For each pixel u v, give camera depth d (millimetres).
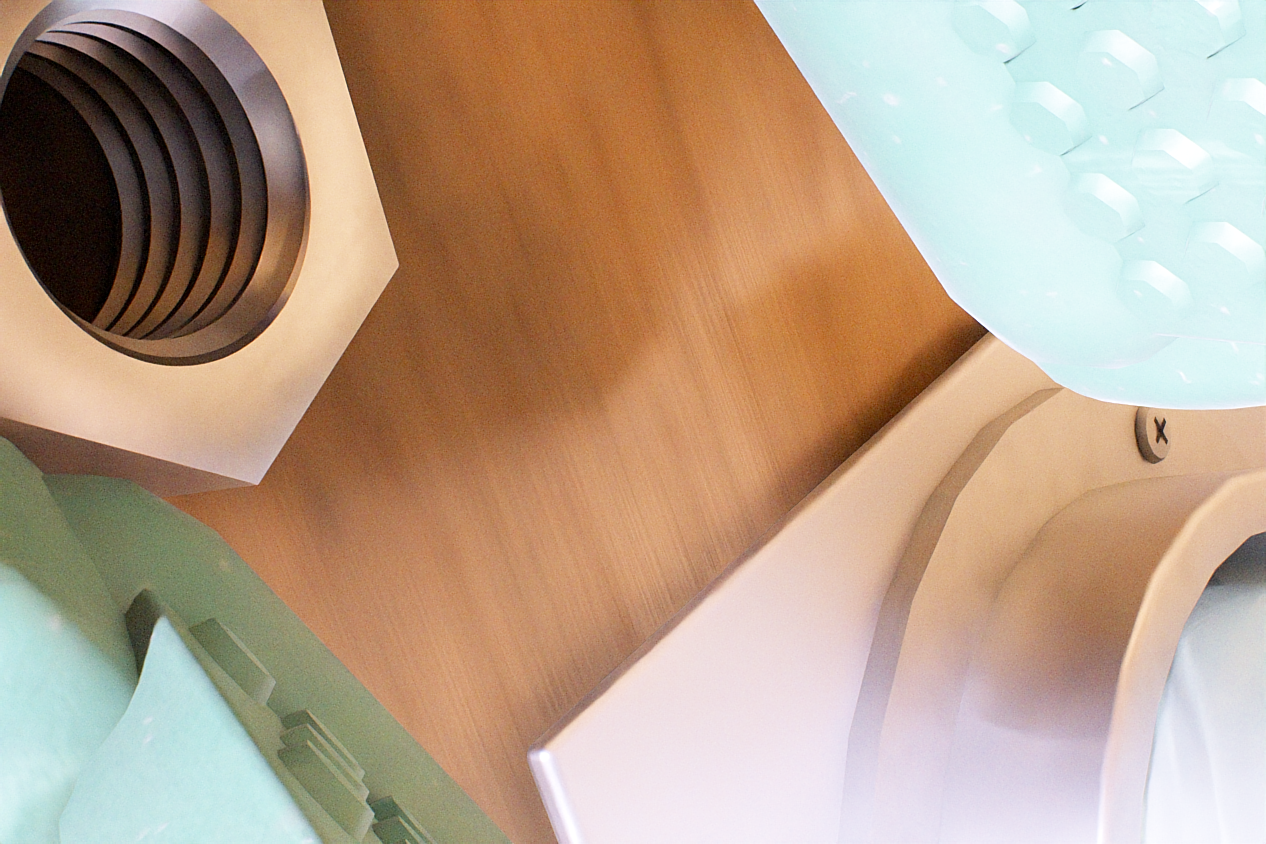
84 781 59
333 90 133
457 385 162
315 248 130
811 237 201
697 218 188
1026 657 193
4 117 135
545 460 169
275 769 55
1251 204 76
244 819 54
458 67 167
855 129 83
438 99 165
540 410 169
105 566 65
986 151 80
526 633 165
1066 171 80
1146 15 72
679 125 188
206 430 122
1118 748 184
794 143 201
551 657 167
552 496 169
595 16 180
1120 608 193
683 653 169
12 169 135
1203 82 72
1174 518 201
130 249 137
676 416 182
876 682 187
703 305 187
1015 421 208
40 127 137
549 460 169
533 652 165
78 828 57
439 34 166
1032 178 81
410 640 155
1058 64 76
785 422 194
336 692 70
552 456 169
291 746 58
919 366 213
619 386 177
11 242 114
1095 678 188
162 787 57
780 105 200
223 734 57
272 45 129
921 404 202
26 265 114
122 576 65
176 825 55
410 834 64
